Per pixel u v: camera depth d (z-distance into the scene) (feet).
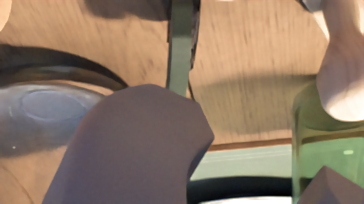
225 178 1.636
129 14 1.040
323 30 0.983
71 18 1.045
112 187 0.284
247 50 1.141
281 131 1.438
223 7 1.027
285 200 1.620
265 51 1.144
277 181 1.666
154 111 0.403
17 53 1.133
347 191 0.456
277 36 1.103
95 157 0.299
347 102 0.817
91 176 0.283
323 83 0.839
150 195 0.293
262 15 1.048
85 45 1.117
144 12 1.036
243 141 1.480
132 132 0.344
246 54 1.153
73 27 1.068
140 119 0.371
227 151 1.486
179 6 0.795
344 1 0.888
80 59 1.157
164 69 1.195
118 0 1.006
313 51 1.146
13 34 1.079
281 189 1.721
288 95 1.290
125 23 1.062
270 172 1.608
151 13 1.039
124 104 0.385
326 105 0.842
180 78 0.839
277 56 1.160
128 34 1.091
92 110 0.365
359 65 0.812
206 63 1.177
